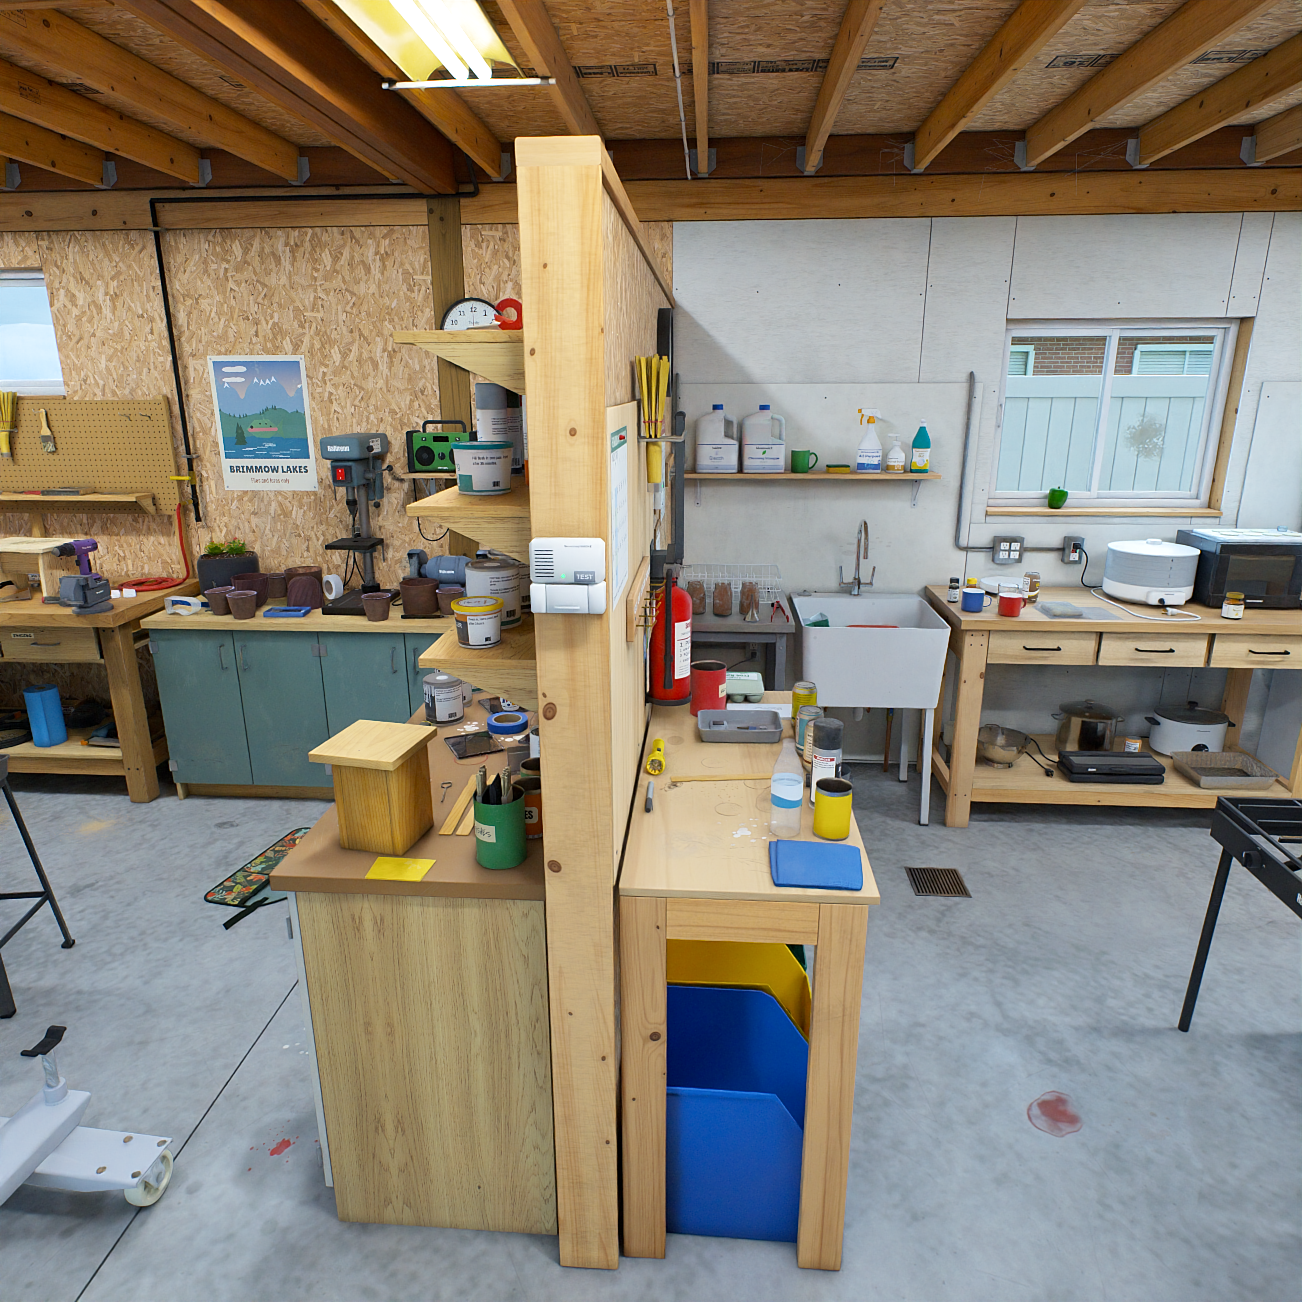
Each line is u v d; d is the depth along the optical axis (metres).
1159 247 3.638
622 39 2.570
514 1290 1.855
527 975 1.786
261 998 2.738
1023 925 3.091
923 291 3.748
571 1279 1.877
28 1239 1.969
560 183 1.305
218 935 3.051
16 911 3.194
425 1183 1.959
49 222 3.924
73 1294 1.850
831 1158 1.810
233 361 4.035
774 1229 1.945
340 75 2.570
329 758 1.764
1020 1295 1.841
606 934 1.661
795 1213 1.926
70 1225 2.002
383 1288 1.860
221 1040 2.564
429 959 1.792
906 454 3.929
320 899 1.770
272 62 2.195
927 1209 2.033
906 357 3.827
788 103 3.168
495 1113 1.891
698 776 2.125
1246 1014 2.654
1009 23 2.406
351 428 4.084
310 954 1.809
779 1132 1.865
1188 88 3.020
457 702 2.510
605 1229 1.865
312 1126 2.266
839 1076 1.752
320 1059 1.883
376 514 4.190
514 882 1.721
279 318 3.968
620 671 1.707
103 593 3.732
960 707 3.619
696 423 3.832
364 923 1.779
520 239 1.331
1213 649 3.480
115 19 2.417
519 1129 1.898
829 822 1.817
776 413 3.919
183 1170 2.141
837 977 1.689
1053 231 3.649
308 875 1.748
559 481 1.428
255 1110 2.316
